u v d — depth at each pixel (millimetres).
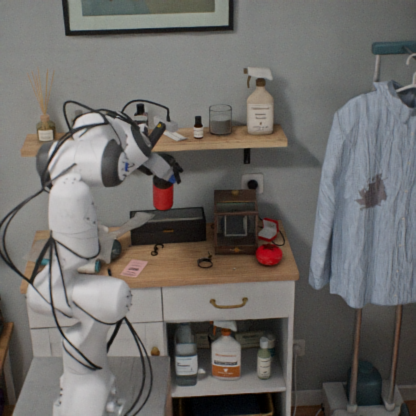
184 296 2678
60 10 2651
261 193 2986
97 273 2683
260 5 2683
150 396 2117
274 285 2680
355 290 2667
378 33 2749
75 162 1839
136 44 2714
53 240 1828
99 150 1848
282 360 2965
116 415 2039
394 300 2720
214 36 2719
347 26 2732
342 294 2721
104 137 1917
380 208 2577
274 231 2893
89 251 1857
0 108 2783
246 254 2781
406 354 3348
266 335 3029
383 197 2557
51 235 1827
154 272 2681
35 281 1926
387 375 3390
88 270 2659
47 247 1839
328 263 2689
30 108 2789
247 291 2684
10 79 2741
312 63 2781
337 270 2676
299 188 2986
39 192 1853
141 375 2198
